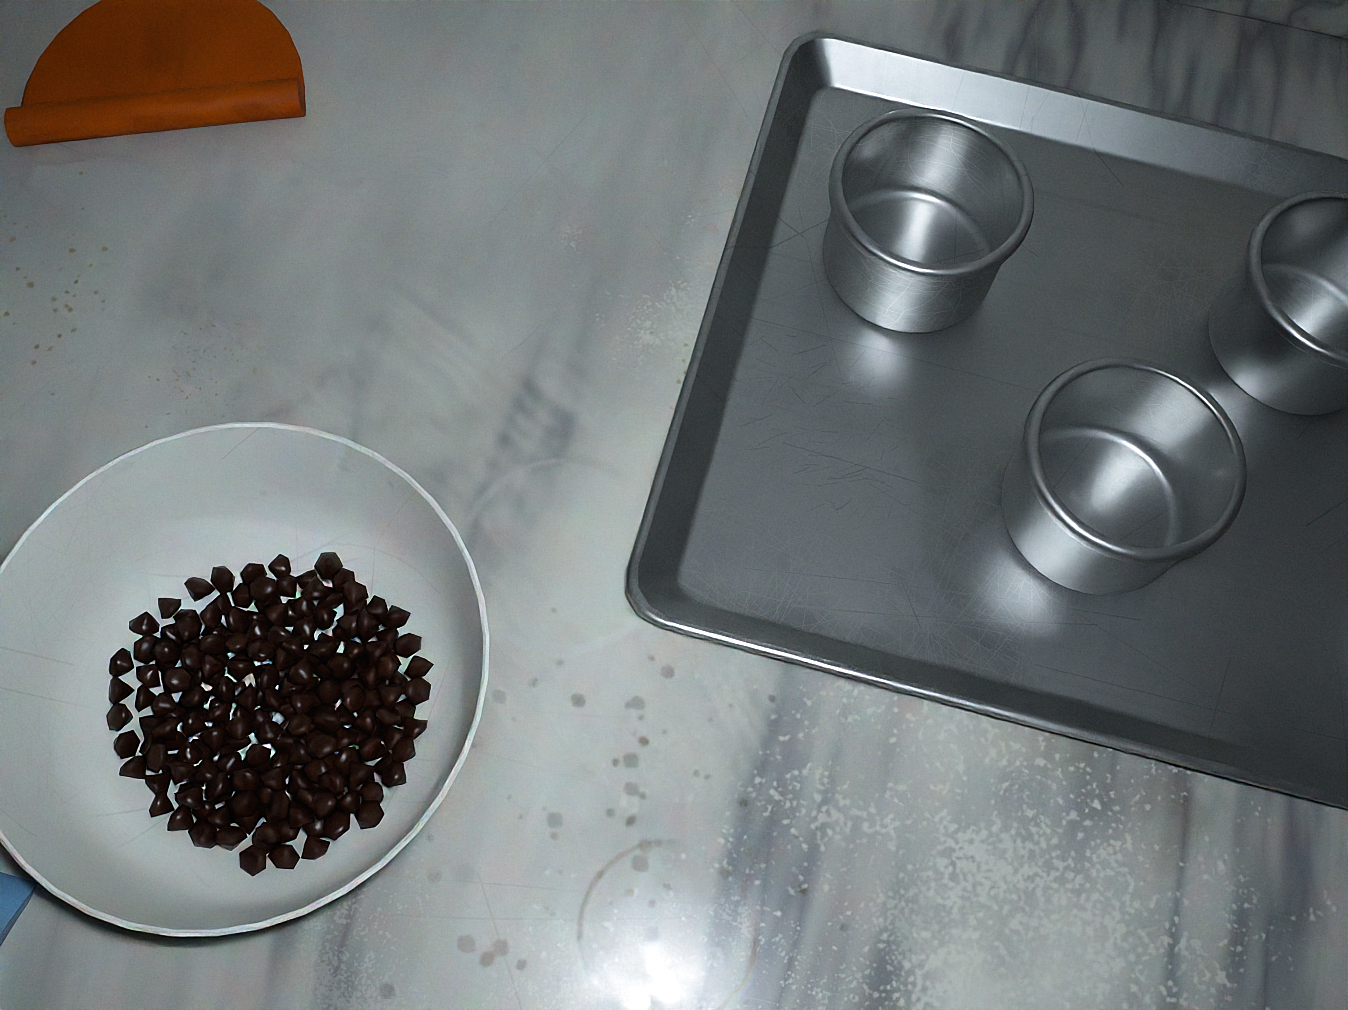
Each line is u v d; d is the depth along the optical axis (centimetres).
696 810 46.2
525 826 45.8
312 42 59.9
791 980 43.9
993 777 46.9
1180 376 47.3
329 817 43.3
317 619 46.5
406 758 44.0
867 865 45.5
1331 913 45.2
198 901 41.1
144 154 57.1
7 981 43.0
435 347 53.5
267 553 47.6
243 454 44.6
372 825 43.4
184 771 43.8
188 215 55.8
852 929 44.6
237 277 54.6
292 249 55.2
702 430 51.2
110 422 51.7
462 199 56.5
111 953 43.5
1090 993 44.0
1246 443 52.5
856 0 61.9
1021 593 49.5
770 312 54.3
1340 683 48.4
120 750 43.9
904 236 55.6
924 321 52.7
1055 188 57.4
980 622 49.0
